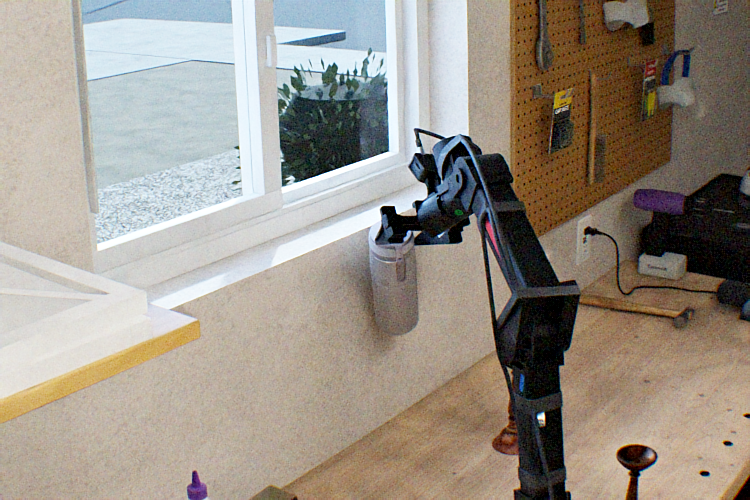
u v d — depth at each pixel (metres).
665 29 2.640
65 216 1.262
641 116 2.429
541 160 2.164
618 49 2.410
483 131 2.008
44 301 0.847
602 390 1.938
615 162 2.477
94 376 0.790
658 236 2.506
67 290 0.860
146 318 0.831
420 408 1.916
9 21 1.161
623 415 1.831
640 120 2.572
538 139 2.142
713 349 2.076
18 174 1.199
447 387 1.997
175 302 1.443
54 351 0.769
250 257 1.622
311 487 1.656
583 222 2.417
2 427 1.219
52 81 1.221
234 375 1.542
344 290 1.726
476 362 2.113
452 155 1.492
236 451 1.567
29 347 0.751
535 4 2.062
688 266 2.614
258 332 1.572
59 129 1.238
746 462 1.624
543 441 1.306
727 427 1.747
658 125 2.677
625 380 1.972
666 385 1.935
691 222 2.741
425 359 1.955
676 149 2.877
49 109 1.223
